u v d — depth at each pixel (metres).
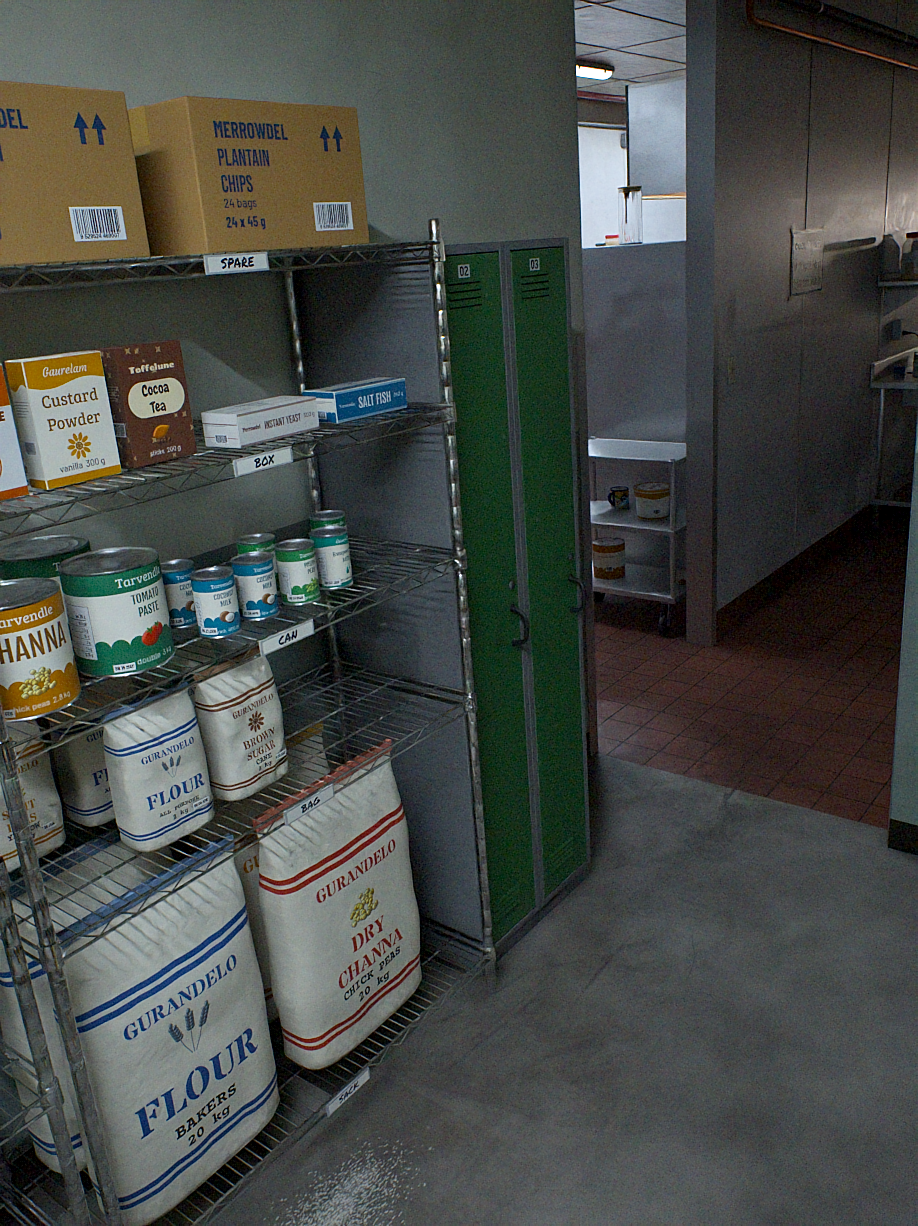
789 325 4.944
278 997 2.196
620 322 5.055
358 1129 2.260
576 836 2.985
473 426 2.324
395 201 2.597
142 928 1.840
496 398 2.377
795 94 4.613
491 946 2.593
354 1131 2.255
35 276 1.888
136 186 1.613
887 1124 2.174
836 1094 2.259
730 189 4.240
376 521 2.441
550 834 2.864
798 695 4.194
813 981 2.601
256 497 2.378
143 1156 1.859
